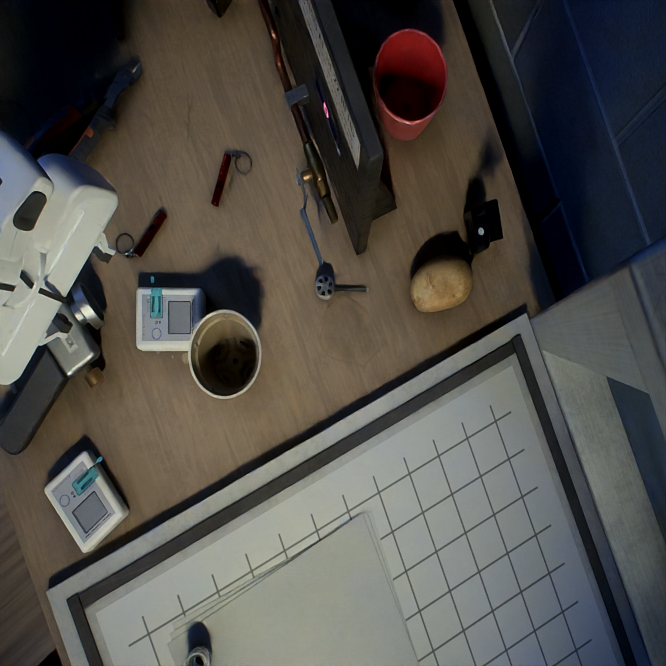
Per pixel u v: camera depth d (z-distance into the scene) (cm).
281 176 93.8
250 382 83.1
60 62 89.7
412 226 96.5
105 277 89.1
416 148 97.3
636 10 72.5
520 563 94.4
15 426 82.4
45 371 82.9
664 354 18.7
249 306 92.0
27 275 59.9
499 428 95.0
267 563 88.7
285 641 88.1
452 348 96.5
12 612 102.1
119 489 88.0
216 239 91.8
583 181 96.1
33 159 54.8
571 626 95.1
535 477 95.5
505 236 98.8
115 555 85.7
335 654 89.0
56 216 58.9
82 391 87.9
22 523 85.8
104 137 90.1
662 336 18.6
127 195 90.2
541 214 114.0
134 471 88.4
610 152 86.9
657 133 76.2
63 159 60.6
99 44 90.7
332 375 93.4
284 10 81.6
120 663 85.0
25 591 102.5
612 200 90.3
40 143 86.2
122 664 85.0
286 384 92.3
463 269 92.4
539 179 109.8
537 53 96.6
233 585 87.8
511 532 94.4
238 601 87.4
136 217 90.2
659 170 78.2
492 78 114.6
